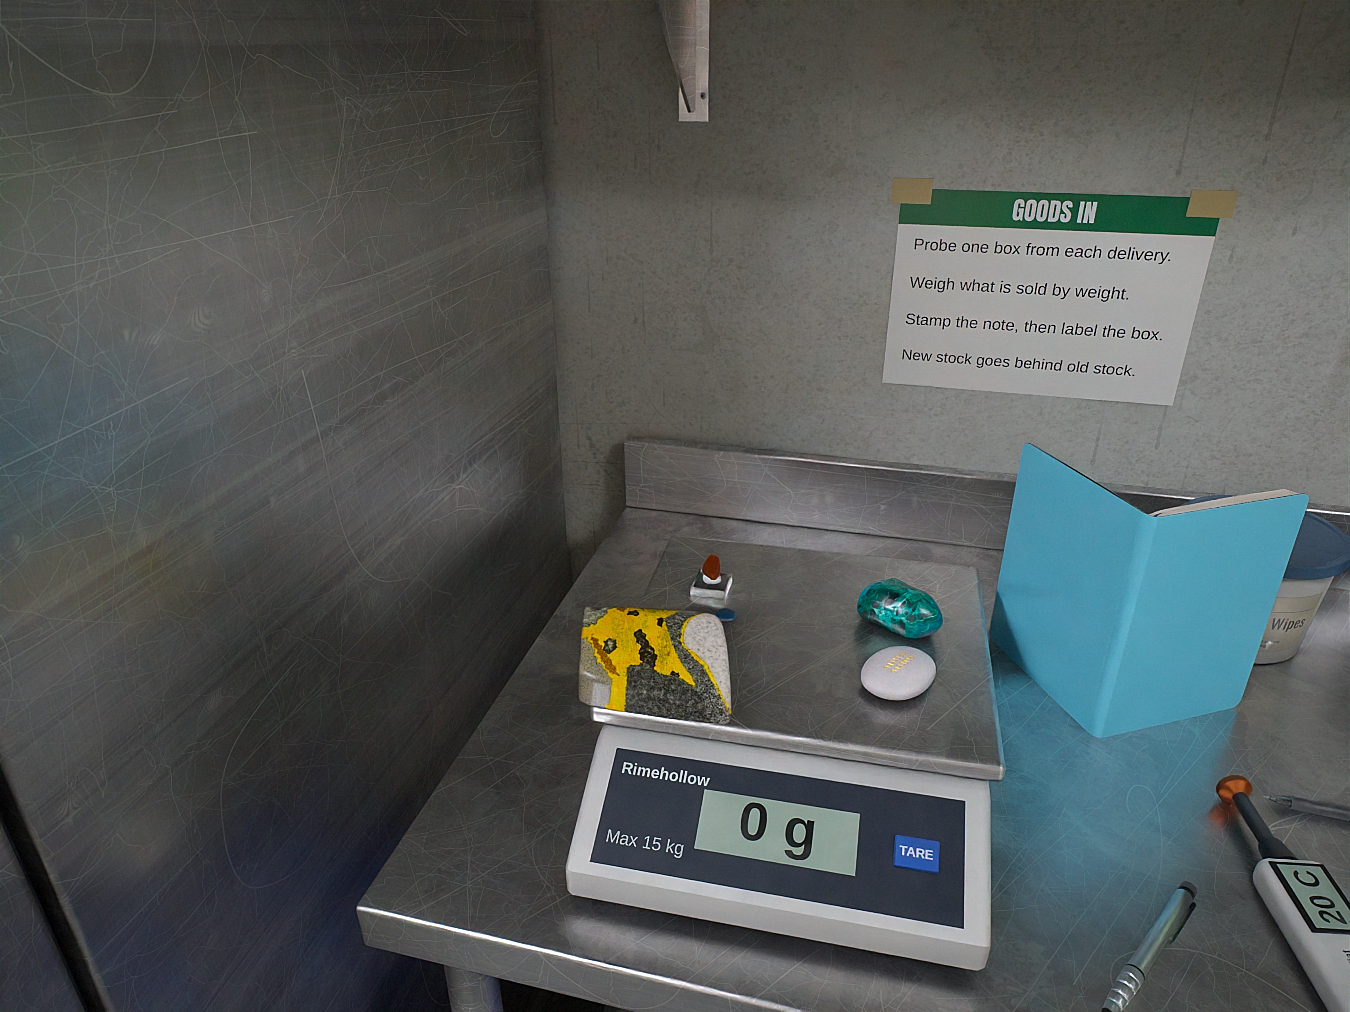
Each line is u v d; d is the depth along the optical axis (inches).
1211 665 30.61
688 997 22.83
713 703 25.39
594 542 48.80
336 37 25.03
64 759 19.05
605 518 47.96
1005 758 29.76
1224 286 36.00
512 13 35.04
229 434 22.70
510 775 29.17
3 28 16.13
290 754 26.57
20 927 18.56
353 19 25.66
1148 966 22.68
